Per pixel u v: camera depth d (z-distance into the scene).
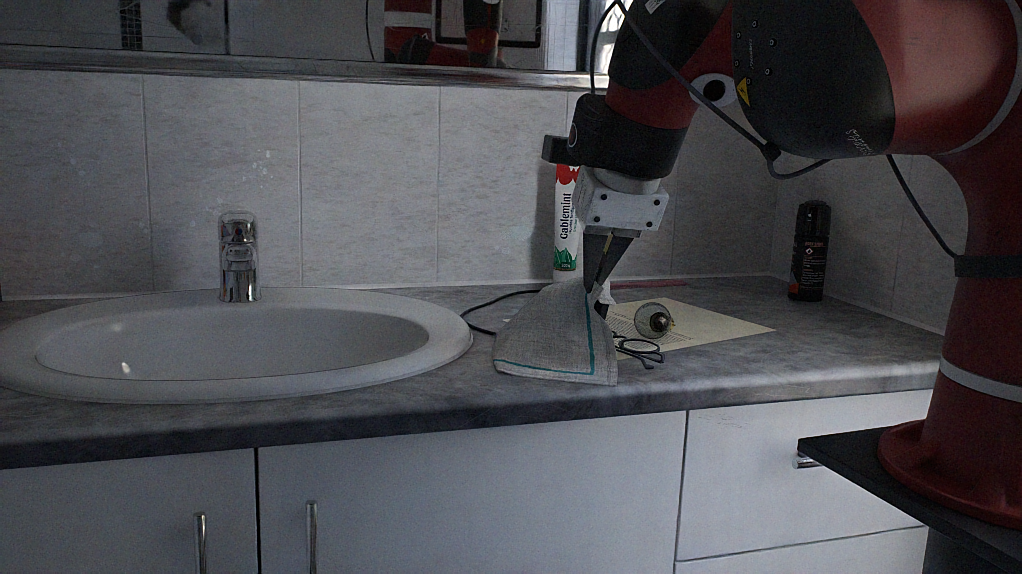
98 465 0.765
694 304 1.263
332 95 1.215
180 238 1.194
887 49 0.555
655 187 0.827
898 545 1.091
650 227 0.852
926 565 0.716
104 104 1.129
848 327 1.163
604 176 0.819
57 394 0.797
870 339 1.106
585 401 0.876
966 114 0.607
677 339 1.071
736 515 1.000
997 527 0.602
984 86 0.597
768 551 1.027
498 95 1.289
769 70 0.577
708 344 1.055
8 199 1.119
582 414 0.878
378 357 1.099
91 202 1.150
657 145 0.781
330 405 0.804
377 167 1.257
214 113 1.173
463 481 0.881
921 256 1.177
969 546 0.591
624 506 0.949
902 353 1.047
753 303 1.284
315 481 0.831
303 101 1.205
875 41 0.553
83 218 1.151
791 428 0.997
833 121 0.576
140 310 1.053
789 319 1.195
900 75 0.564
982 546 0.581
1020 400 0.617
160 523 0.794
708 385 0.920
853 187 1.301
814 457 0.732
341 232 1.261
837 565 1.066
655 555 0.976
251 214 1.110
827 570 1.063
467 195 1.308
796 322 1.179
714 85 0.799
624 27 0.753
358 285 1.286
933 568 0.703
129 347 1.030
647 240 1.420
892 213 1.226
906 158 1.197
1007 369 0.620
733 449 0.978
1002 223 0.631
